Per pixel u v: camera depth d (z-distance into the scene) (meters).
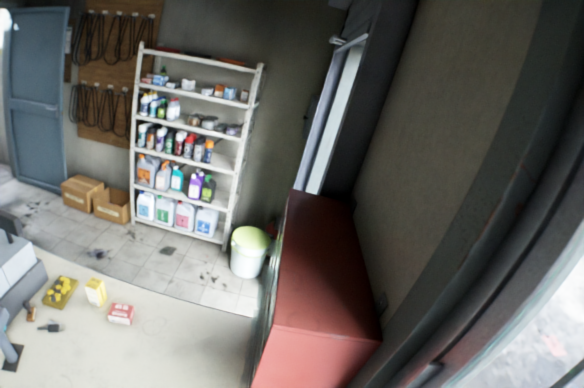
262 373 0.428
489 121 0.275
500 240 0.255
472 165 0.295
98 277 0.931
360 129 0.707
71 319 0.733
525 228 0.228
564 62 0.171
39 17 1.714
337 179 0.772
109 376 0.635
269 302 0.514
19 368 0.505
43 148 2.342
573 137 0.185
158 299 0.956
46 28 1.779
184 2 1.968
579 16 0.149
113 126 2.406
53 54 1.909
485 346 0.241
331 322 0.393
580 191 0.178
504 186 0.232
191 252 2.559
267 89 2.338
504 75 0.255
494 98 0.270
